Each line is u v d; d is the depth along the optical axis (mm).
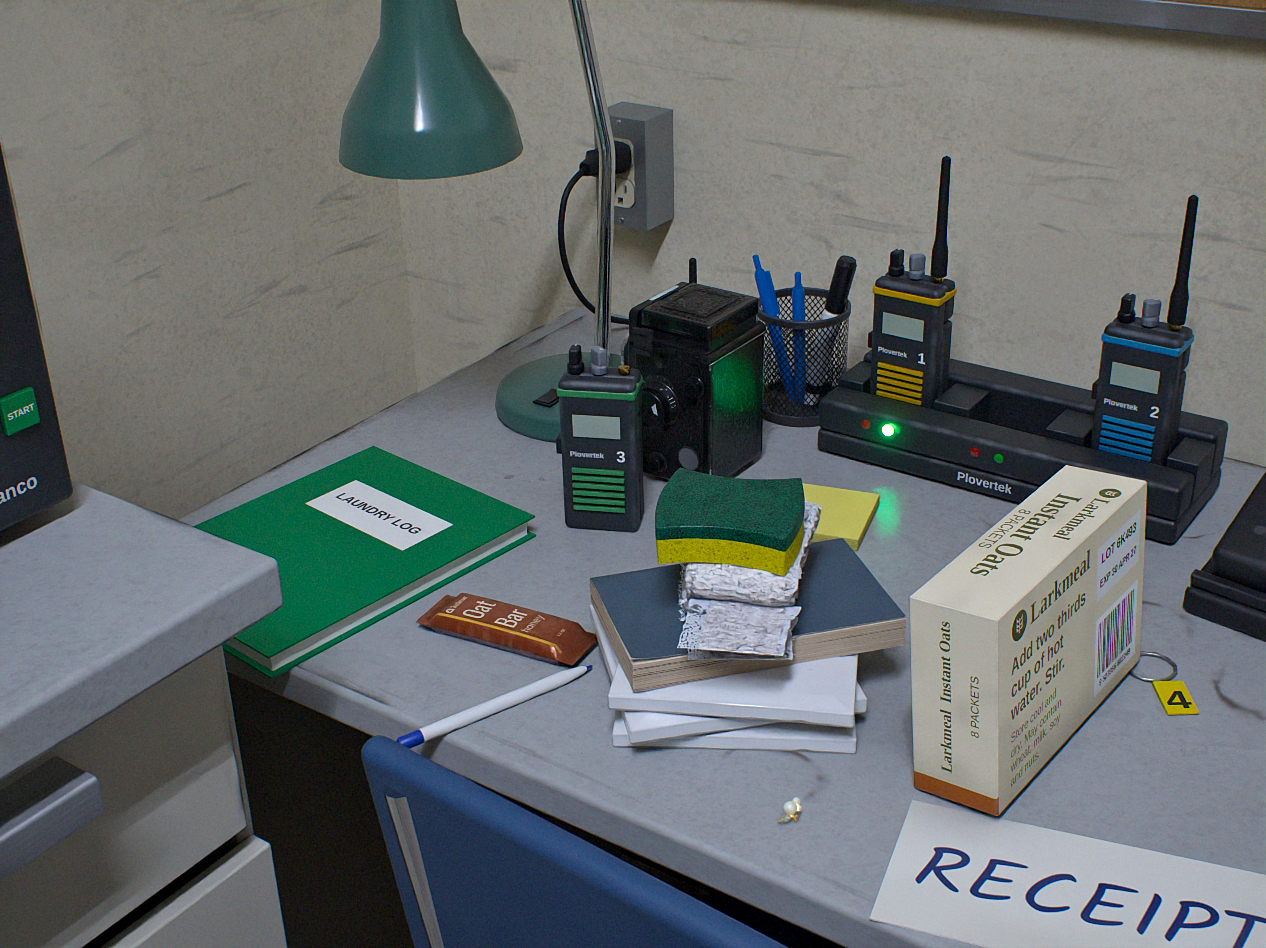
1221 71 1255
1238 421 1360
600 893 814
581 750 1011
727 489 1017
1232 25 1220
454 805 869
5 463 930
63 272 1482
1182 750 996
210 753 984
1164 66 1279
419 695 1068
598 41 1583
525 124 1677
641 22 1545
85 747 901
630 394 1194
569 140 1652
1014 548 954
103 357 1543
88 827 918
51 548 949
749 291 1597
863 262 1509
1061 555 940
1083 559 960
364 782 1497
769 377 1400
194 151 1571
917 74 1403
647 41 1550
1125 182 1334
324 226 1740
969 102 1385
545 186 1695
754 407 1315
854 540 1214
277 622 1117
